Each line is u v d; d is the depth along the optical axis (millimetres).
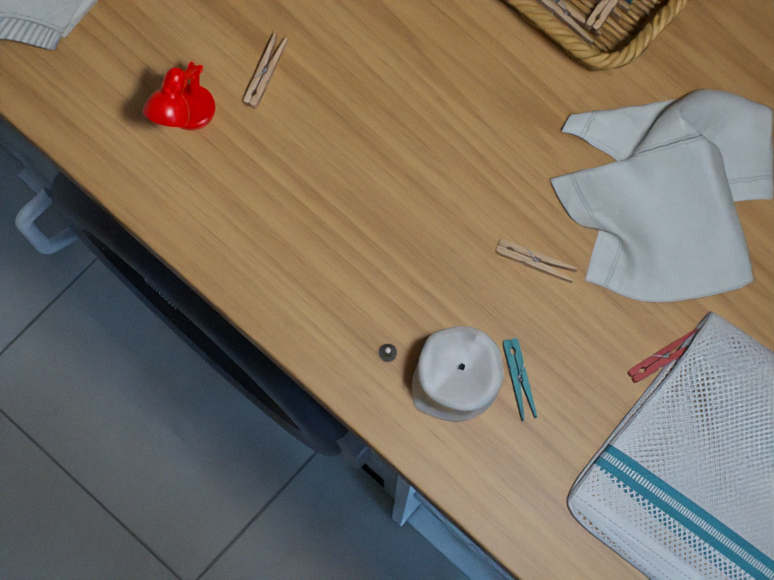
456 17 1348
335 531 2129
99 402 2173
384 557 2121
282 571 2116
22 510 2136
